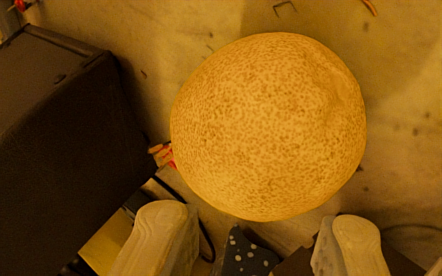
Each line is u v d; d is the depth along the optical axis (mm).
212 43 167
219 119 95
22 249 209
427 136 117
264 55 93
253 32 144
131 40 216
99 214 280
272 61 91
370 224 62
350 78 100
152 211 65
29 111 183
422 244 162
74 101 209
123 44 227
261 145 89
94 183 259
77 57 227
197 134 103
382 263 52
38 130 192
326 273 56
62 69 219
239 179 97
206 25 159
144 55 219
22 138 182
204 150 100
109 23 218
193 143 106
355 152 96
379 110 127
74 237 261
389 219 170
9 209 189
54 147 209
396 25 96
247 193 100
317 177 92
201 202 361
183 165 116
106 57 218
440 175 123
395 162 140
